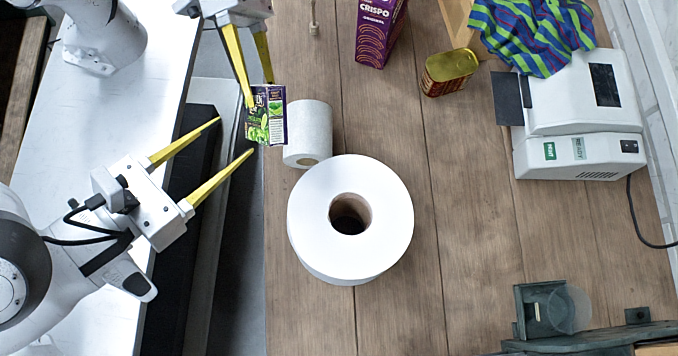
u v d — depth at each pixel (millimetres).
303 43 967
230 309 1639
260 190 1777
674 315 791
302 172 879
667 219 837
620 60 790
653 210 855
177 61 1063
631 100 765
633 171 880
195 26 1094
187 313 1417
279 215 853
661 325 690
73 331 873
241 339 1607
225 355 1589
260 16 594
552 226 846
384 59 911
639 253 828
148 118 1018
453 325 792
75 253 431
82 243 394
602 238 838
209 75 1932
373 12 776
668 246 758
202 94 1659
